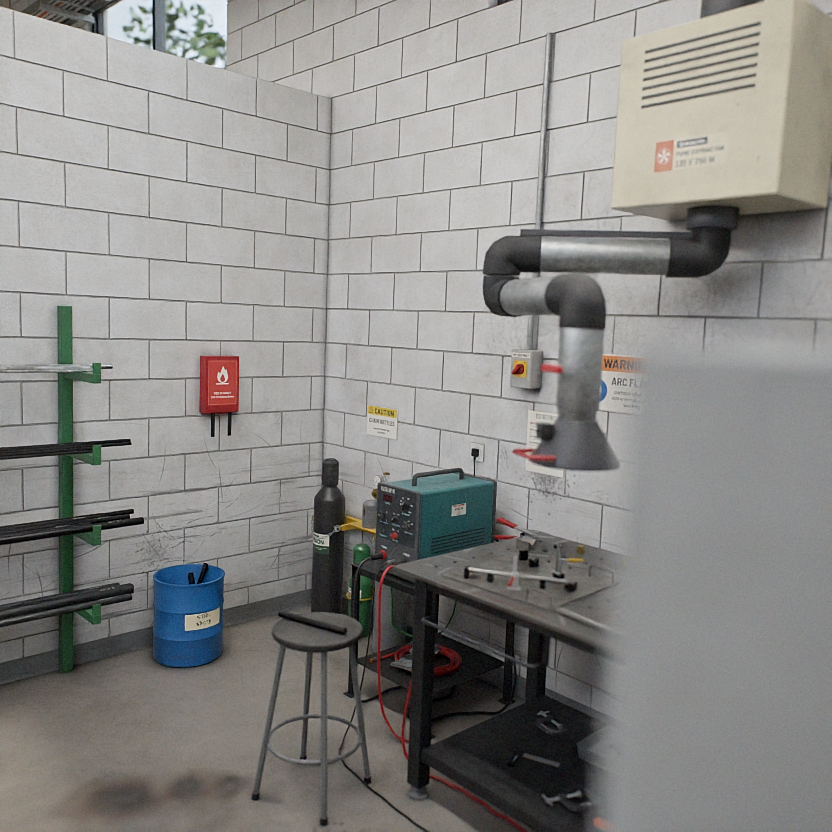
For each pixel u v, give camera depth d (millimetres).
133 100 3955
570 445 2395
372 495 4167
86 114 3816
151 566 4267
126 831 2781
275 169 4519
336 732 3476
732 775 432
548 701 3407
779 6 2494
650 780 468
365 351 4604
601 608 2599
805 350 403
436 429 4211
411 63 4226
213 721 3534
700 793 446
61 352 3789
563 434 2419
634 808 477
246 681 3926
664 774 461
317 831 2811
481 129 3893
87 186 3850
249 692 3813
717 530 431
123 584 3982
